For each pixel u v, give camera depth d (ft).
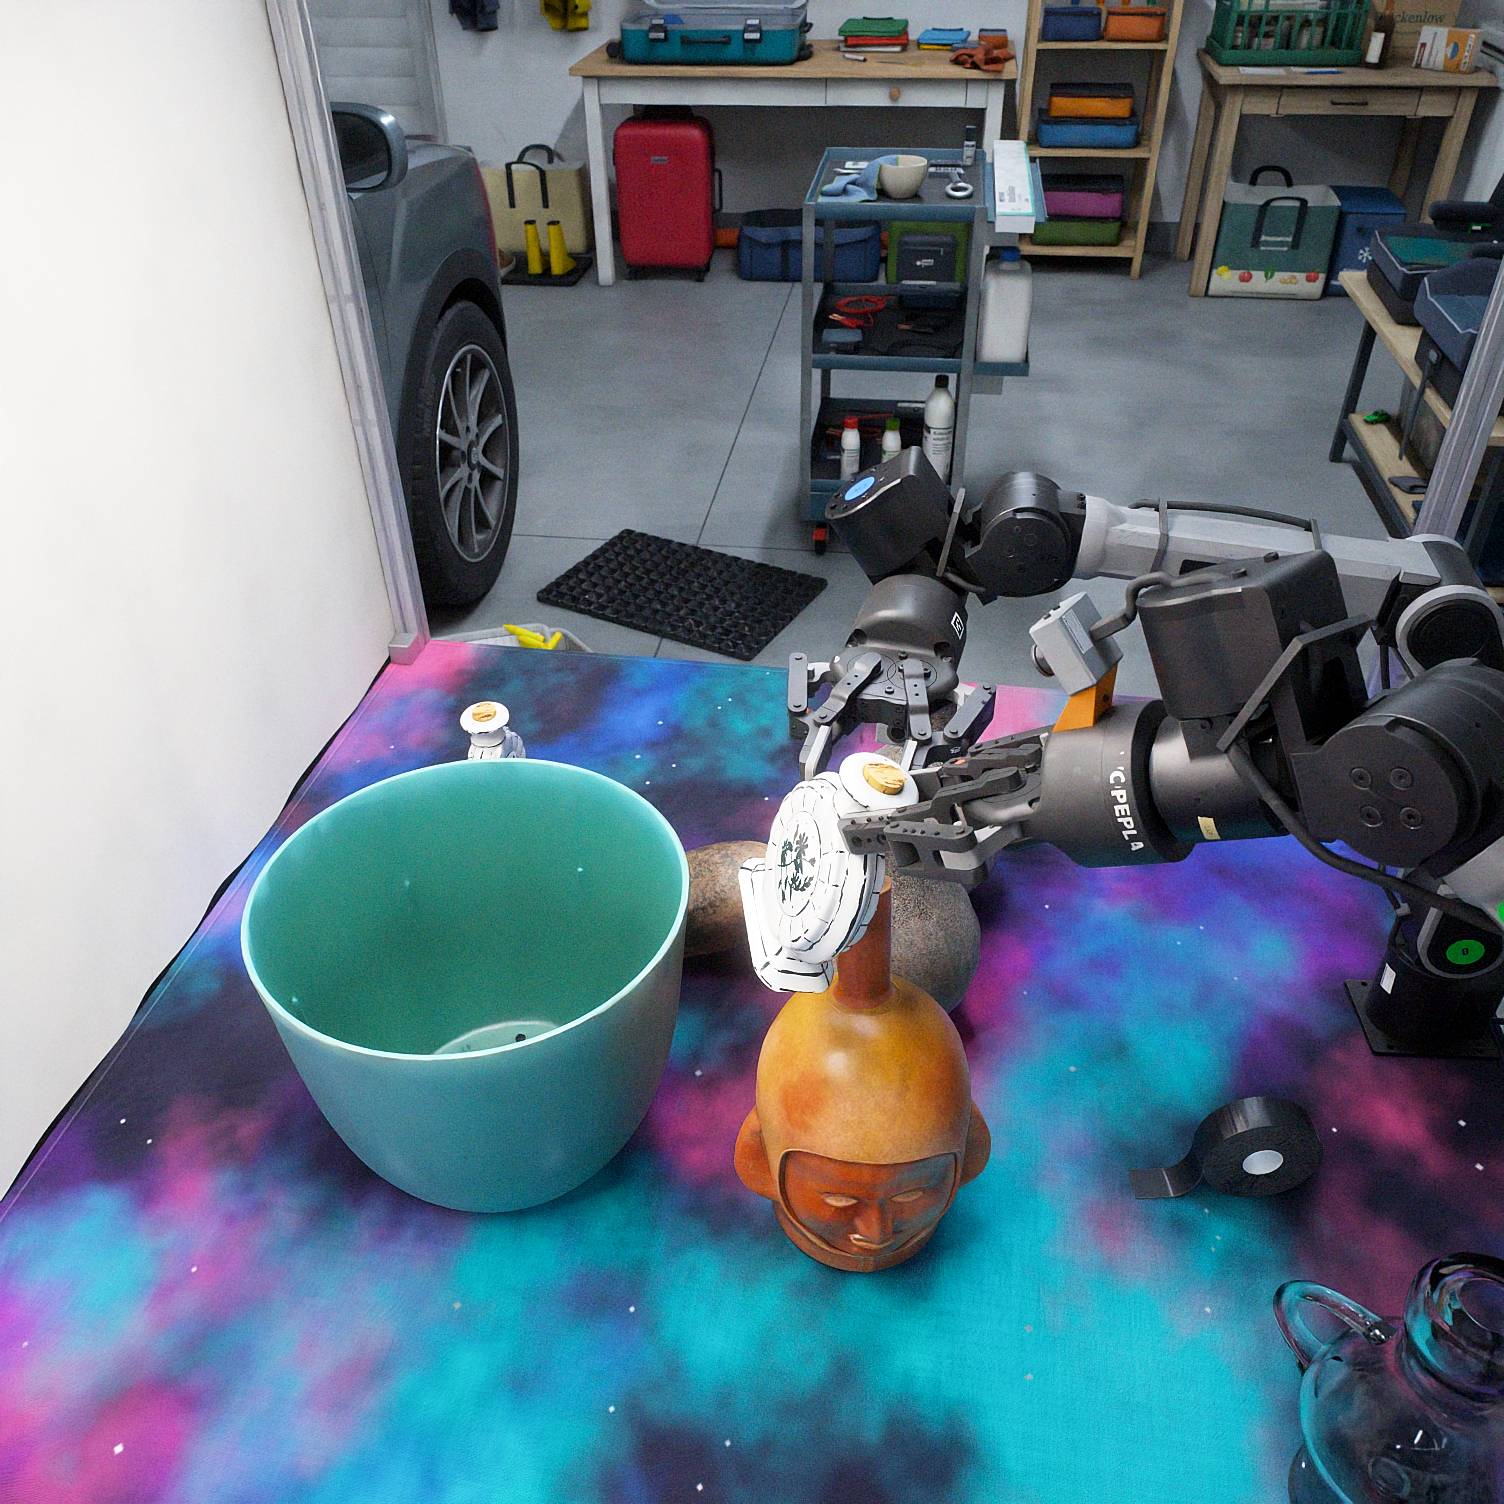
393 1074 2.533
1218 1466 2.623
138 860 3.608
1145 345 14.789
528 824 3.367
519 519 11.501
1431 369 9.131
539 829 3.370
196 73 3.547
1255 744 1.761
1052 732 1.969
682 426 13.124
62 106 3.046
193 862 3.897
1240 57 14.943
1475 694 1.571
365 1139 2.772
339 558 4.637
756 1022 3.586
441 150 8.946
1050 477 12.019
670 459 12.481
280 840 4.246
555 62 17.383
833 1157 2.675
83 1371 2.820
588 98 15.584
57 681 3.214
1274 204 16.301
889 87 15.068
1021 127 15.891
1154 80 16.356
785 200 18.012
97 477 3.308
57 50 3.015
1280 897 3.953
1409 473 10.837
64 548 3.185
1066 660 1.878
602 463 12.432
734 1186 3.167
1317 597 1.686
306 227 4.220
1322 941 3.801
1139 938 3.823
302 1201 3.152
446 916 3.463
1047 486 2.836
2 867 3.075
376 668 5.034
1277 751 1.754
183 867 3.830
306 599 4.430
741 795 4.397
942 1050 2.724
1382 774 1.559
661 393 13.852
